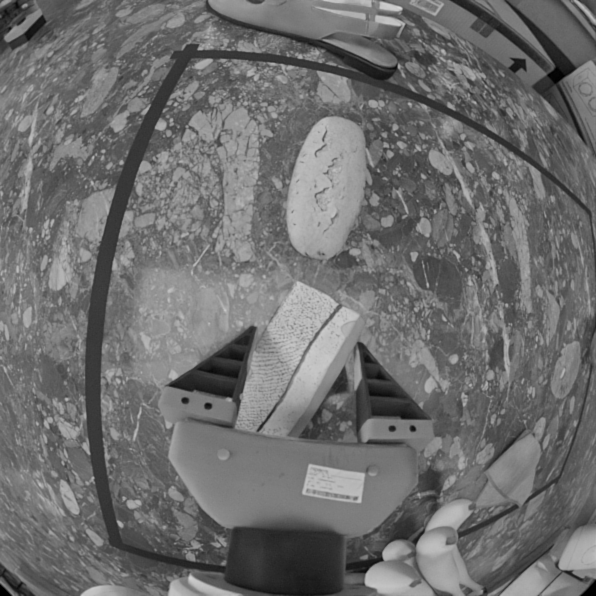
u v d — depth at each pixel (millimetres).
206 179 208
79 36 187
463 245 243
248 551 73
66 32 182
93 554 150
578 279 290
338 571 69
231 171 211
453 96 264
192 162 207
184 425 119
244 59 221
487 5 241
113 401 183
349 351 189
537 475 256
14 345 165
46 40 173
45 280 178
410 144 242
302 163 203
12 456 146
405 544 169
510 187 266
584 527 123
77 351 180
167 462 186
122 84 199
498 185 262
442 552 129
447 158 249
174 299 198
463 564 162
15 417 156
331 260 219
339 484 105
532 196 275
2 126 164
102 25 194
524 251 261
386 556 176
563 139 331
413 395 223
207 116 211
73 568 132
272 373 183
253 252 210
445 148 250
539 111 319
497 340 244
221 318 203
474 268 243
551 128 322
